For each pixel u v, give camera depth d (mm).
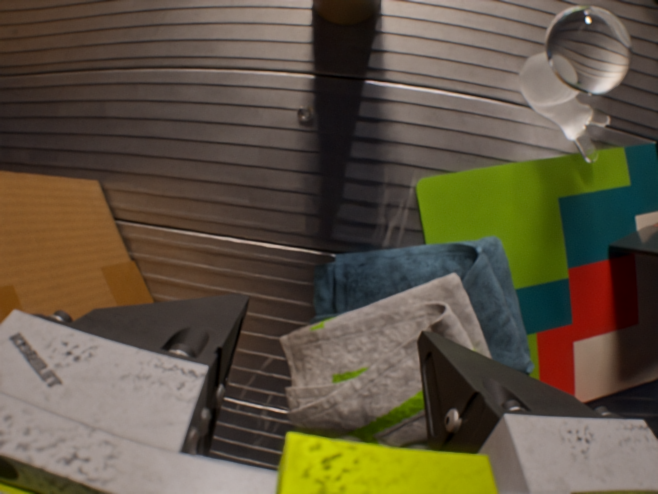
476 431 89
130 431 58
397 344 344
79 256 326
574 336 363
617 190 348
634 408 365
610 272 355
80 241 336
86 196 371
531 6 348
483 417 88
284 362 399
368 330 351
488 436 84
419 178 375
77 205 352
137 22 391
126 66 397
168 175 398
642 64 339
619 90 345
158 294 409
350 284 367
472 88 363
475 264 329
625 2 336
